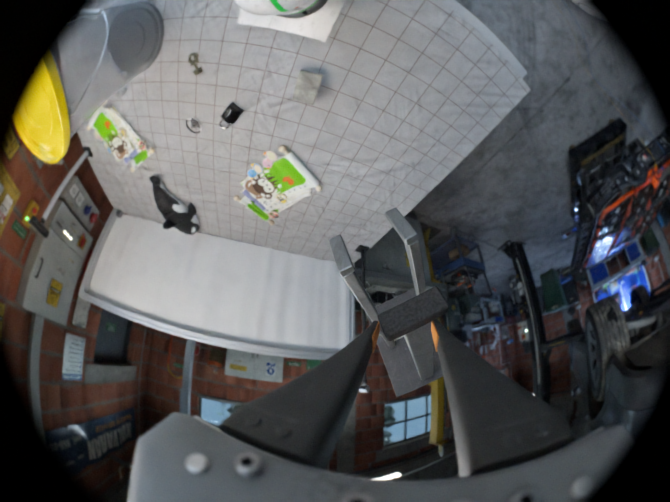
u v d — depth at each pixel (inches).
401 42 13.32
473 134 21.39
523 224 88.62
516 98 15.19
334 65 16.11
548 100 32.65
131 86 12.48
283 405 2.36
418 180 29.64
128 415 47.32
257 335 38.60
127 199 30.59
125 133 17.70
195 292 36.92
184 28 9.33
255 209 34.94
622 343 13.95
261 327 39.74
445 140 23.04
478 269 86.79
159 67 12.17
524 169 58.99
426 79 16.50
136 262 32.74
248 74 16.19
